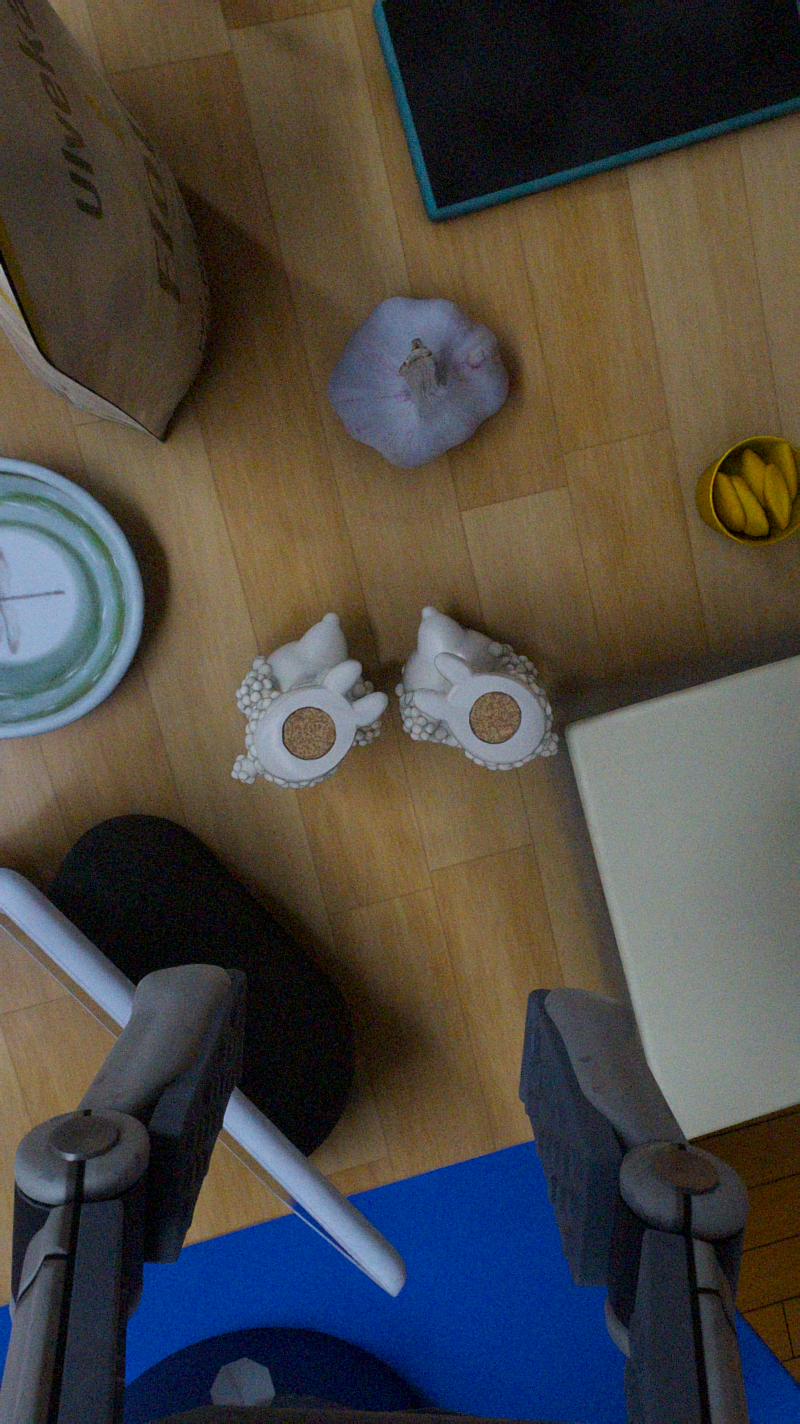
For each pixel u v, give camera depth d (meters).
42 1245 0.088
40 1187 0.094
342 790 0.414
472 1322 0.598
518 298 0.396
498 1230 0.592
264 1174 0.345
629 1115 0.110
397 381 0.352
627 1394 0.087
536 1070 0.129
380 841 0.419
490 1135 0.444
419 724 0.362
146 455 0.386
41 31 0.231
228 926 0.370
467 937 0.430
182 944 0.344
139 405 0.304
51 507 0.372
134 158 0.273
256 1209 0.435
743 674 0.349
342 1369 0.567
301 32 0.373
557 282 0.397
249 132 0.376
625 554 0.416
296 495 0.395
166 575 0.393
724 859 0.355
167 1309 0.572
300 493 0.395
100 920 0.338
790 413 0.416
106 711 0.397
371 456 0.397
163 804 0.405
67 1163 0.095
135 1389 0.566
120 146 0.259
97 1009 0.330
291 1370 0.554
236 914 0.382
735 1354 0.085
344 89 0.378
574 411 0.405
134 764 0.402
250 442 0.390
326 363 0.390
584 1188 0.106
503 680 0.328
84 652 0.383
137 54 0.368
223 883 0.392
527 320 0.398
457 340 0.353
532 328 0.398
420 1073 0.436
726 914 0.358
